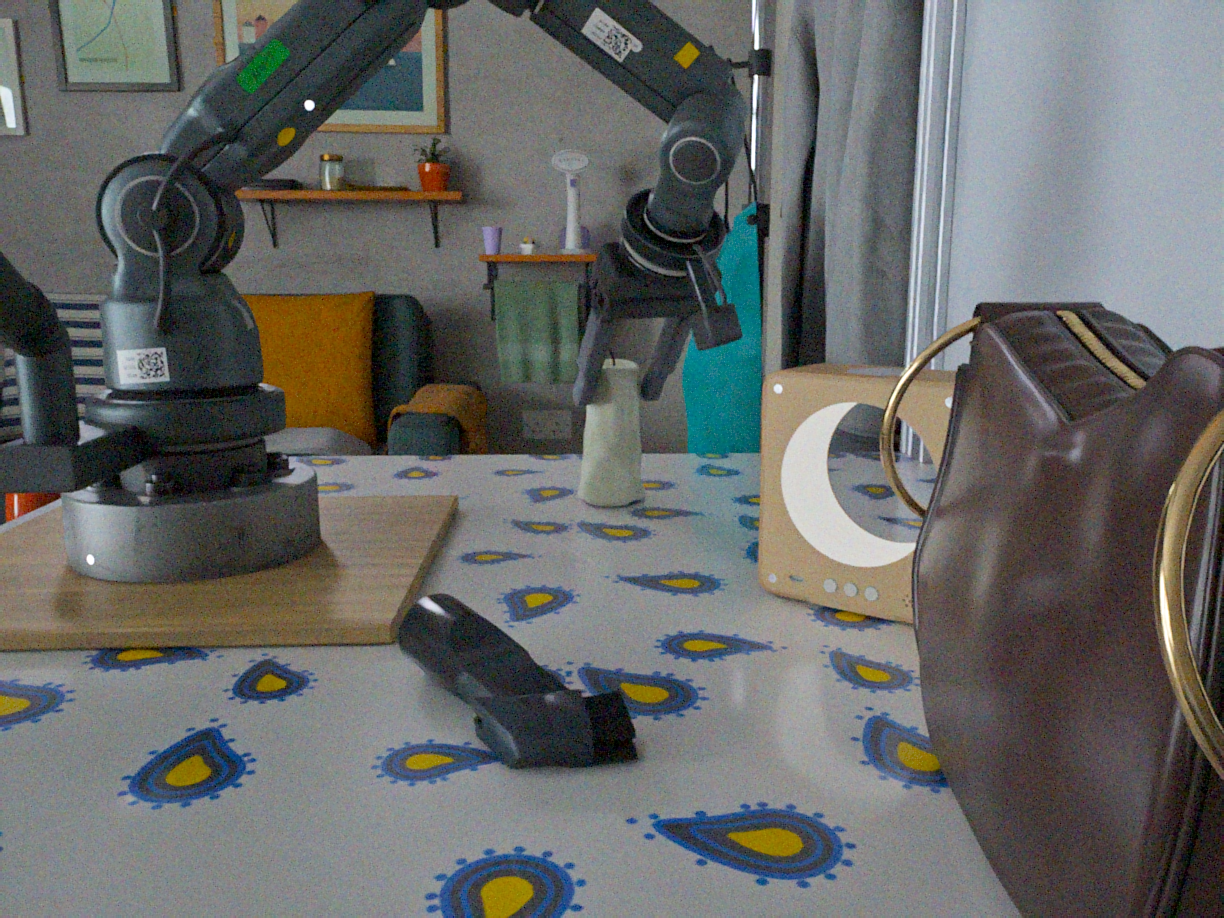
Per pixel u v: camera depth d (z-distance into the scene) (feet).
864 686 1.524
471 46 9.358
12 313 1.541
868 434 3.617
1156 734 0.716
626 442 2.645
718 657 1.636
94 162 9.383
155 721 1.411
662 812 1.173
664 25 2.076
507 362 9.245
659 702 1.467
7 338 1.581
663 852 1.094
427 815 1.168
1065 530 0.903
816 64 4.614
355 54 1.908
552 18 2.032
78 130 9.326
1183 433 0.733
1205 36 1.936
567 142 9.554
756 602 1.903
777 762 1.291
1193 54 1.973
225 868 1.068
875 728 1.386
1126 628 0.762
